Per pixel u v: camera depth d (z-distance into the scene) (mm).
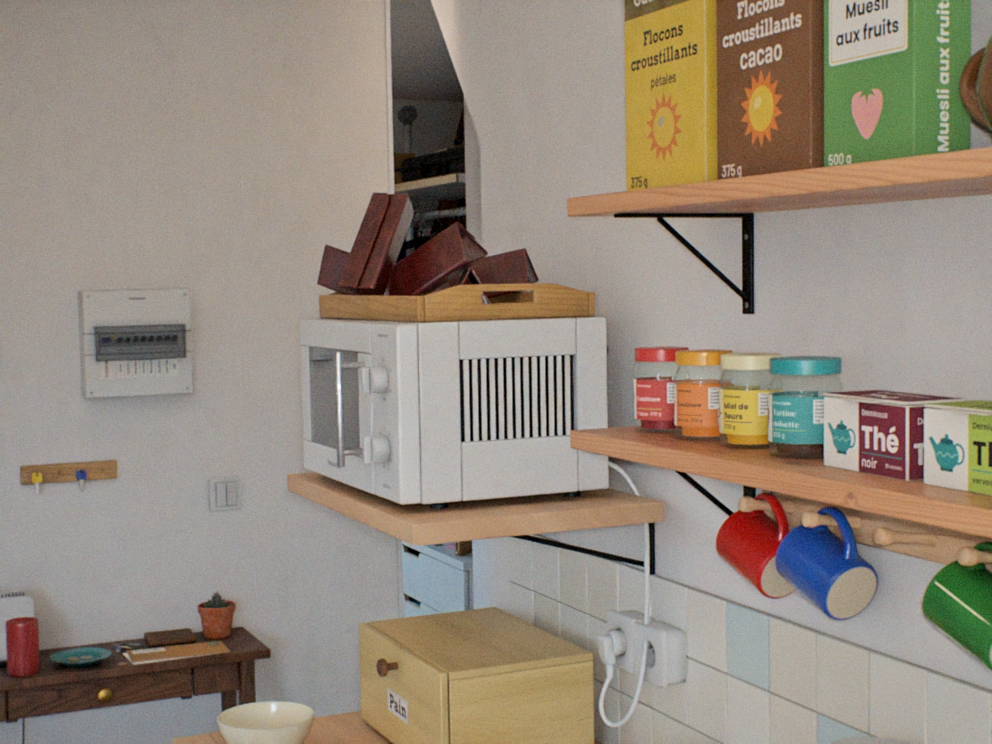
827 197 1524
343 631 3791
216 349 3613
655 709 2189
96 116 3465
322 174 3698
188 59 3545
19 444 3435
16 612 3322
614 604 2284
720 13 1710
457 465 2042
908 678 1662
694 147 1768
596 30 2271
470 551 5778
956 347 1580
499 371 2060
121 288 3511
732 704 1993
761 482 1537
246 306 3638
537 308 2108
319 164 3694
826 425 1527
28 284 3423
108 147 3480
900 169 1317
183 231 3564
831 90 1521
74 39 3434
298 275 3688
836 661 1780
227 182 3601
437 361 2020
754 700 1945
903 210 1647
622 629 2180
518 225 2557
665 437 1823
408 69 5580
